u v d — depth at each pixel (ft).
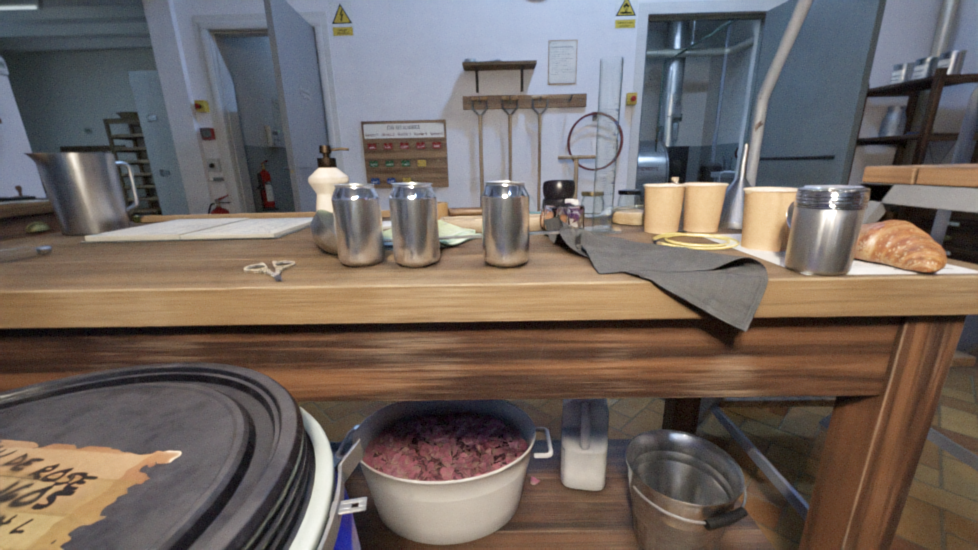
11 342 1.833
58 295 1.653
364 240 1.871
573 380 1.853
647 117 22.543
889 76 10.644
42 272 1.954
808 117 9.131
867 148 11.146
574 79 10.731
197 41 10.585
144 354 1.842
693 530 2.615
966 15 9.909
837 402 2.092
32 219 5.911
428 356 1.828
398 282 1.660
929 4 10.180
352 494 3.506
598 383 1.856
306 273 1.833
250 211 12.202
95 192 3.084
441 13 10.359
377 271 1.842
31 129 23.097
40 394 1.405
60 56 22.028
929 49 10.458
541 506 3.343
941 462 4.650
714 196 2.582
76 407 1.311
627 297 1.627
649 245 2.091
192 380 1.518
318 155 10.410
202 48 10.629
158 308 1.664
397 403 3.673
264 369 1.856
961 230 8.318
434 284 1.627
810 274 1.647
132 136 21.548
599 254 1.951
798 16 3.130
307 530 1.006
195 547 0.852
